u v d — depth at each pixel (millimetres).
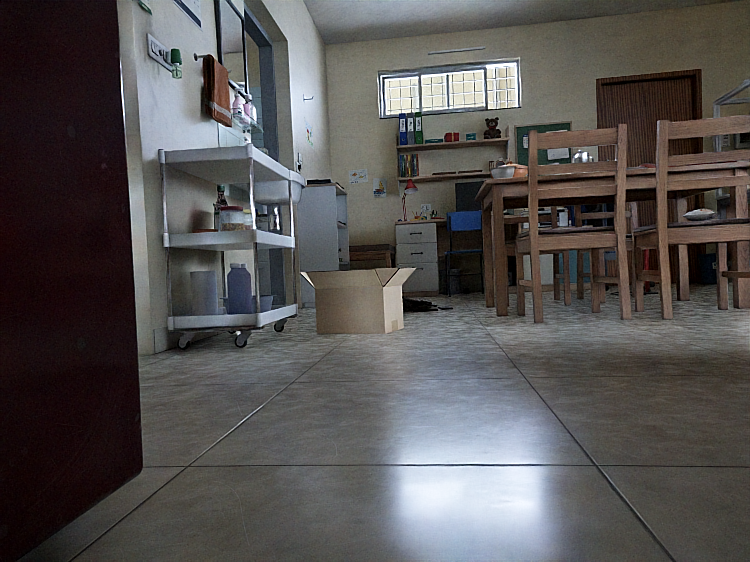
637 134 5655
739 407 1027
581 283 3983
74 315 575
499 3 5196
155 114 2203
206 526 631
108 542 606
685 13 5509
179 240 2174
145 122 2123
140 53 2114
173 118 2354
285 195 2907
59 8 577
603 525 592
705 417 971
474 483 717
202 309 2236
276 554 560
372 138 5895
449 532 589
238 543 587
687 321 2393
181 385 1462
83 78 609
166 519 655
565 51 5646
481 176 5687
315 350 1997
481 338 2121
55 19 570
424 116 5826
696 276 5621
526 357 1651
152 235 2134
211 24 2822
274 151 4335
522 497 669
